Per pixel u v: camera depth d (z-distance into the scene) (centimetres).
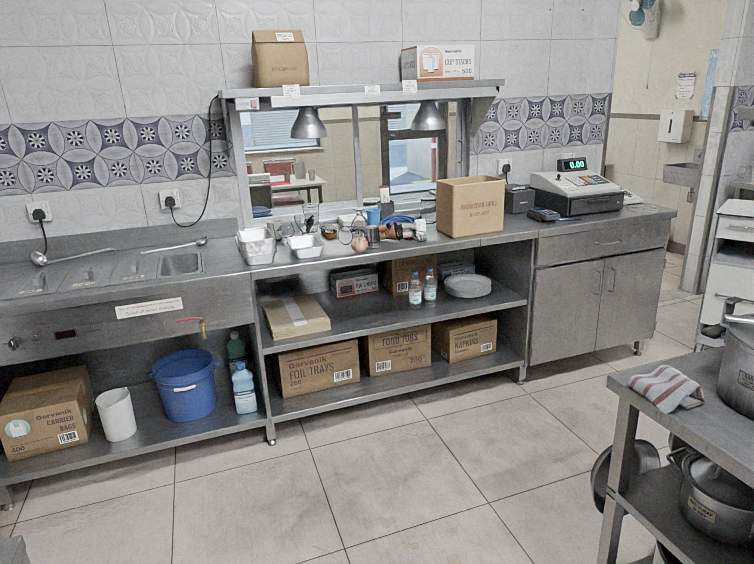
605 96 312.8
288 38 227.0
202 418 239.4
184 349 273.2
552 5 283.5
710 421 114.2
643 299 290.2
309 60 250.9
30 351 192.6
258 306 272.9
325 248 235.8
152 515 207.2
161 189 246.8
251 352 286.3
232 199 259.1
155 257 231.4
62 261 233.4
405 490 214.4
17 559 95.0
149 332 205.0
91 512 210.0
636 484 144.7
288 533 195.9
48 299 188.5
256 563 183.9
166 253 238.7
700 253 384.9
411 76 251.3
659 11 469.4
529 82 293.3
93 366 260.3
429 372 269.9
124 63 226.1
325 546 189.6
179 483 223.8
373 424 257.7
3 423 210.0
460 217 240.2
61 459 215.9
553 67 295.3
